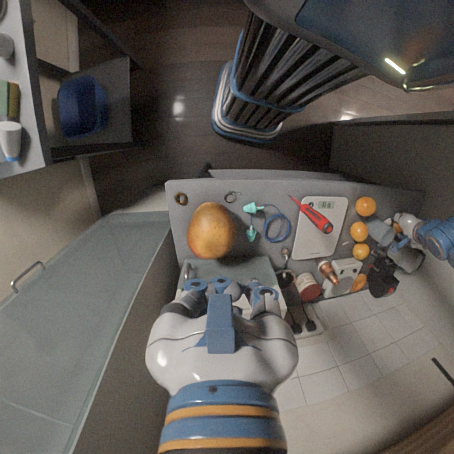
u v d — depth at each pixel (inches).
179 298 5.22
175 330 3.72
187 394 2.10
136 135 42.21
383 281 21.91
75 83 23.22
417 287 20.66
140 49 30.91
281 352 3.34
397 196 18.96
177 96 38.66
